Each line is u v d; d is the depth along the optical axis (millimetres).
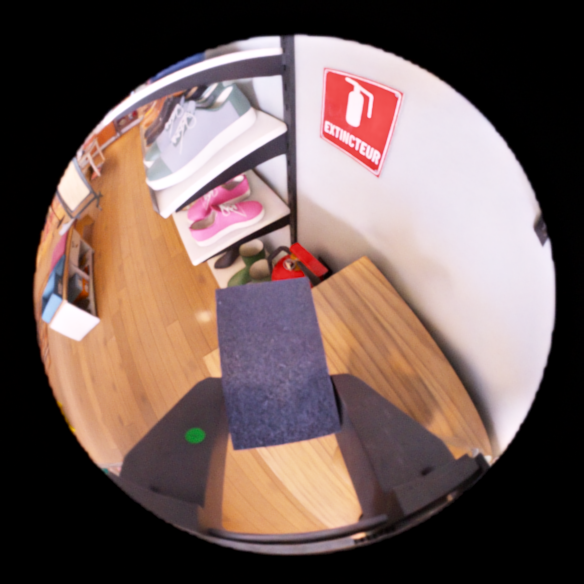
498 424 241
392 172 264
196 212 587
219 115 330
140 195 1806
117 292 1379
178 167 361
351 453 73
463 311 276
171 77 154
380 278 364
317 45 155
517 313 176
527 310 156
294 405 90
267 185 716
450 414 269
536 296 134
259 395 90
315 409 89
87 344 1209
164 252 1496
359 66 160
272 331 102
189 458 54
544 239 89
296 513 830
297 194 566
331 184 410
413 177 238
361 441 67
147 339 1242
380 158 261
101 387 1090
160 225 1609
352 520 206
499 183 130
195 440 63
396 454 59
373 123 226
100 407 1027
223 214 545
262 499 874
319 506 224
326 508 221
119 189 1915
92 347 1203
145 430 1008
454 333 315
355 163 316
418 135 187
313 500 229
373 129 234
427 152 194
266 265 1105
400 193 276
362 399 91
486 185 149
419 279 341
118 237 1595
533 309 144
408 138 203
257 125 392
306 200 543
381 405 86
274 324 104
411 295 383
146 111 1053
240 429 83
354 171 331
